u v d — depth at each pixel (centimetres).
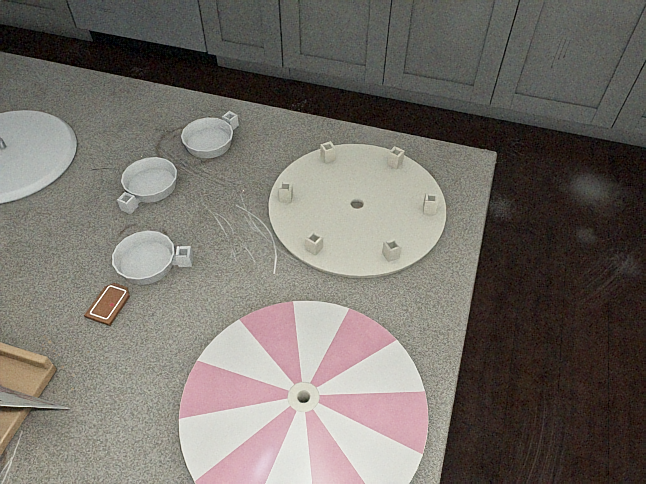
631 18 173.4
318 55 216.8
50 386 54.3
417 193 69.2
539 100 202.3
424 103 226.0
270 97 229.3
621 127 200.7
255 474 47.1
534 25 183.0
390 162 71.8
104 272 62.6
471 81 205.6
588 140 213.8
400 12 193.2
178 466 49.7
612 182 200.2
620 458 141.0
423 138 76.4
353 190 69.5
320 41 211.9
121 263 62.9
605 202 194.3
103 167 72.7
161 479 49.0
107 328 58.2
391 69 210.9
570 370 155.6
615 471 139.1
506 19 184.2
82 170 72.4
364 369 52.7
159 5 219.7
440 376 55.0
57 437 51.3
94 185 70.8
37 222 67.0
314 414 49.2
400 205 68.0
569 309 167.7
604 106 196.6
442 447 50.8
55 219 67.3
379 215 67.0
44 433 51.5
